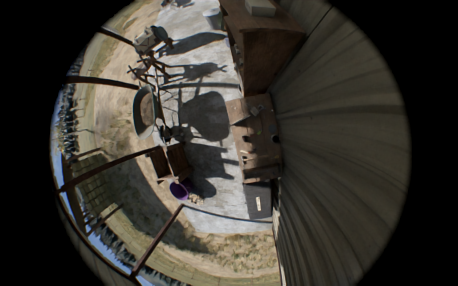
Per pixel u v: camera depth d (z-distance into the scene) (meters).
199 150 2.114
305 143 0.587
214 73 1.656
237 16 0.150
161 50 1.486
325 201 0.385
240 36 0.351
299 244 0.611
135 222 4.086
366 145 0.131
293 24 0.125
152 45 0.968
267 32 0.191
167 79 1.756
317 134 0.437
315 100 0.366
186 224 2.924
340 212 0.247
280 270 1.095
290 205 1.015
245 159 1.144
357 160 0.178
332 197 0.331
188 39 1.383
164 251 5.026
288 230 1.048
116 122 2.095
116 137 2.441
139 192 2.922
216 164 2.149
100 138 2.767
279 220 1.564
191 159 2.193
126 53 1.380
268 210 1.517
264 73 0.589
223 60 1.551
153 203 2.914
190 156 2.177
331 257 0.171
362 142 0.149
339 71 0.140
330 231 0.258
